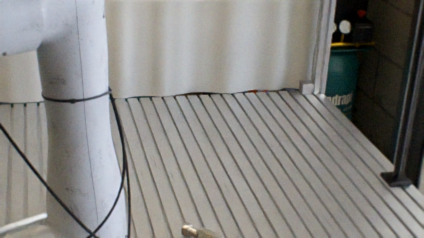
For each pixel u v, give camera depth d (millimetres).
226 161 1884
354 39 2790
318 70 2316
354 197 1743
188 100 2270
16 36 926
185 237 1550
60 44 990
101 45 1022
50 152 1068
